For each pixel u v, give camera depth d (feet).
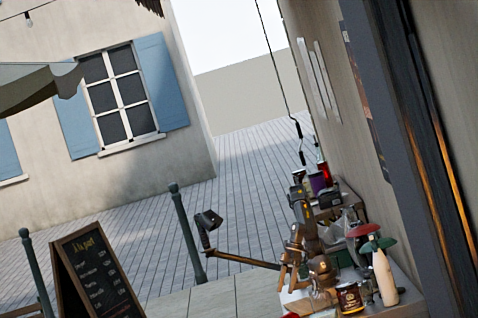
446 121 10.510
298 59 28.606
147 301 41.716
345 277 19.277
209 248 17.748
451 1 8.765
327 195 22.223
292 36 28.273
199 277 41.873
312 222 17.881
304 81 28.831
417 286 17.059
